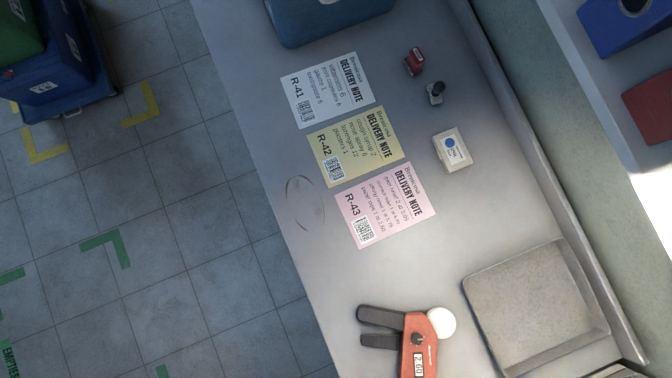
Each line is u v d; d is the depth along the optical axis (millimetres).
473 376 881
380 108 964
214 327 1764
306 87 972
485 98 968
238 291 1785
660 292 739
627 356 868
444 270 912
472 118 961
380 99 968
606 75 388
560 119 815
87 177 1856
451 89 971
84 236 1819
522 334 890
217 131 1885
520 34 829
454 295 905
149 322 1767
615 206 763
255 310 1774
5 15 1266
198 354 1749
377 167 944
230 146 1875
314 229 926
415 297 904
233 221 1827
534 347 886
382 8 966
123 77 1922
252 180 1853
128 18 1964
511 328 892
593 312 883
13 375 1737
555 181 879
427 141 954
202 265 1801
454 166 927
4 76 1453
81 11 1801
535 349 886
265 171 944
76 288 1788
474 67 979
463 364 885
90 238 1818
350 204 933
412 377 839
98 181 1854
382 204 932
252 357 1747
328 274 912
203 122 1891
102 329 1764
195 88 1914
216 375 1737
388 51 985
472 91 970
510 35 862
